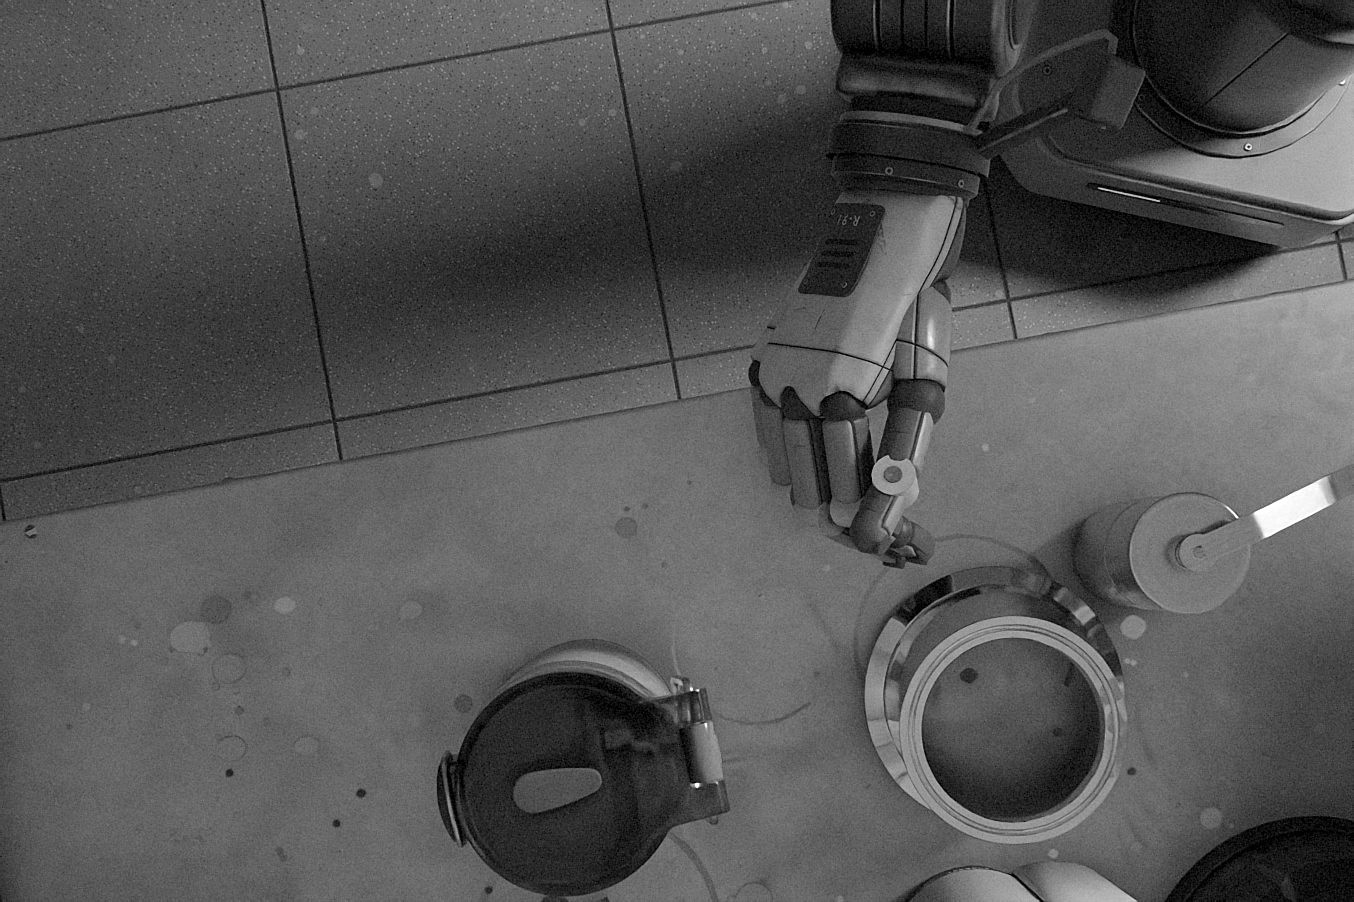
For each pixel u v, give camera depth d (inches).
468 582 38.91
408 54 75.18
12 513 74.18
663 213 75.00
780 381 33.53
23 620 38.78
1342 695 38.98
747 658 38.89
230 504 38.93
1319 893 36.21
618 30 75.39
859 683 38.89
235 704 38.74
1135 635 38.96
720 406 39.13
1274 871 36.84
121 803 38.63
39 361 74.48
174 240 74.75
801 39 75.38
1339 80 60.37
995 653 38.95
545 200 74.97
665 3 75.39
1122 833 38.80
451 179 74.98
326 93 75.09
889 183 33.45
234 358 74.55
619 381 74.67
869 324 32.83
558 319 74.75
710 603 38.94
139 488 74.28
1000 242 75.07
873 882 38.71
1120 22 66.43
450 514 38.97
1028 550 39.05
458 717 38.78
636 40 75.31
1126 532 34.62
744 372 74.73
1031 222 75.12
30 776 38.63
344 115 75.05
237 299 74.67
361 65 75.15
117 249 74.71
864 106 33.82
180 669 38.77
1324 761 38.91
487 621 38.87
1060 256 75.06
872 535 32.08
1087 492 39.12
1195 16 59.67
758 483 39.06
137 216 74.78
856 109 34.04
